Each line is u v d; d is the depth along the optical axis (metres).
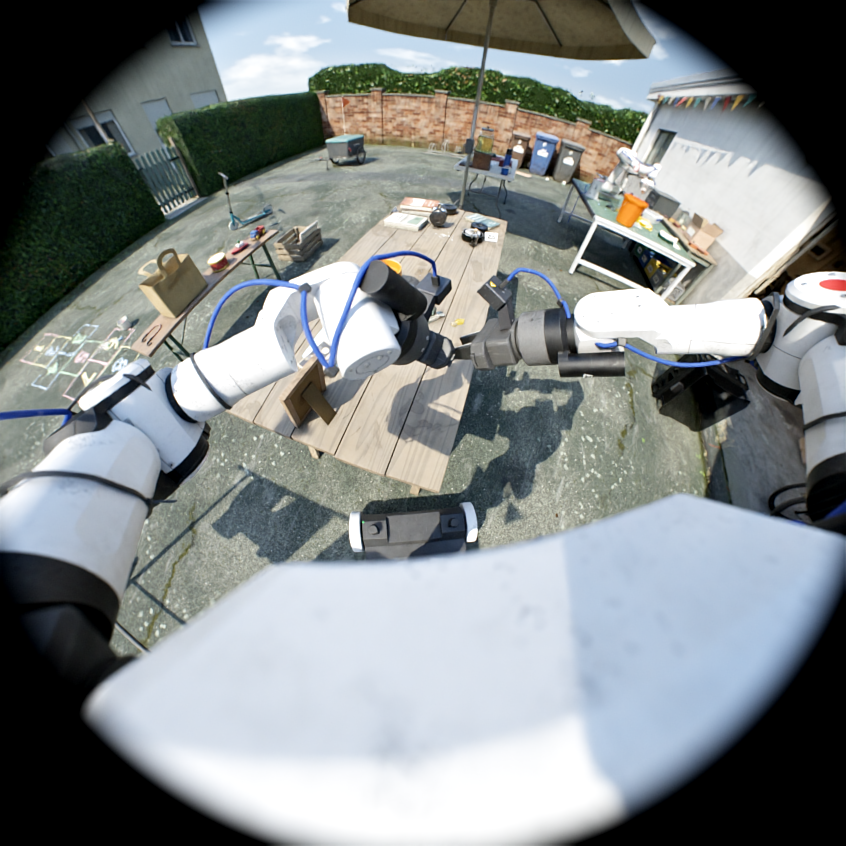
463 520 1.133
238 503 1.268
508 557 0.071
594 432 1.620
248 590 0.060
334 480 1.389
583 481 1.453
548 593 0.054
